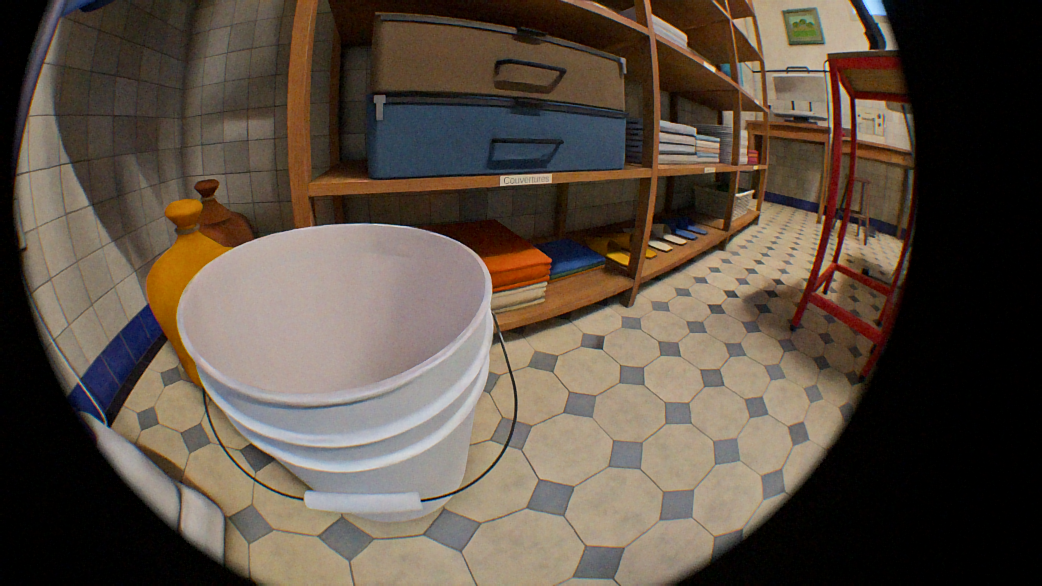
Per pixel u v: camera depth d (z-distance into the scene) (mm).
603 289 651
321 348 352
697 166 749
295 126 376
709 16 819
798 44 1089
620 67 553
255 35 647
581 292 650
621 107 568
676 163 784
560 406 397
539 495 214
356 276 379
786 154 1511
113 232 271
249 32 637
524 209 1027
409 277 373
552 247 873
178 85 548
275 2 646
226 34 607
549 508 187
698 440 213
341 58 744
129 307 272
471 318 287
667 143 769
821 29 722
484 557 113
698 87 975
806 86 1031
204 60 593
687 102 1298
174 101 540
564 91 507
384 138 419
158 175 481
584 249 841
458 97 445
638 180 1214
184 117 599
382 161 424
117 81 261
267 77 689
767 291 542
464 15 588
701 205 1253
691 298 664
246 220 644
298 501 157
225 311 209
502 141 455
